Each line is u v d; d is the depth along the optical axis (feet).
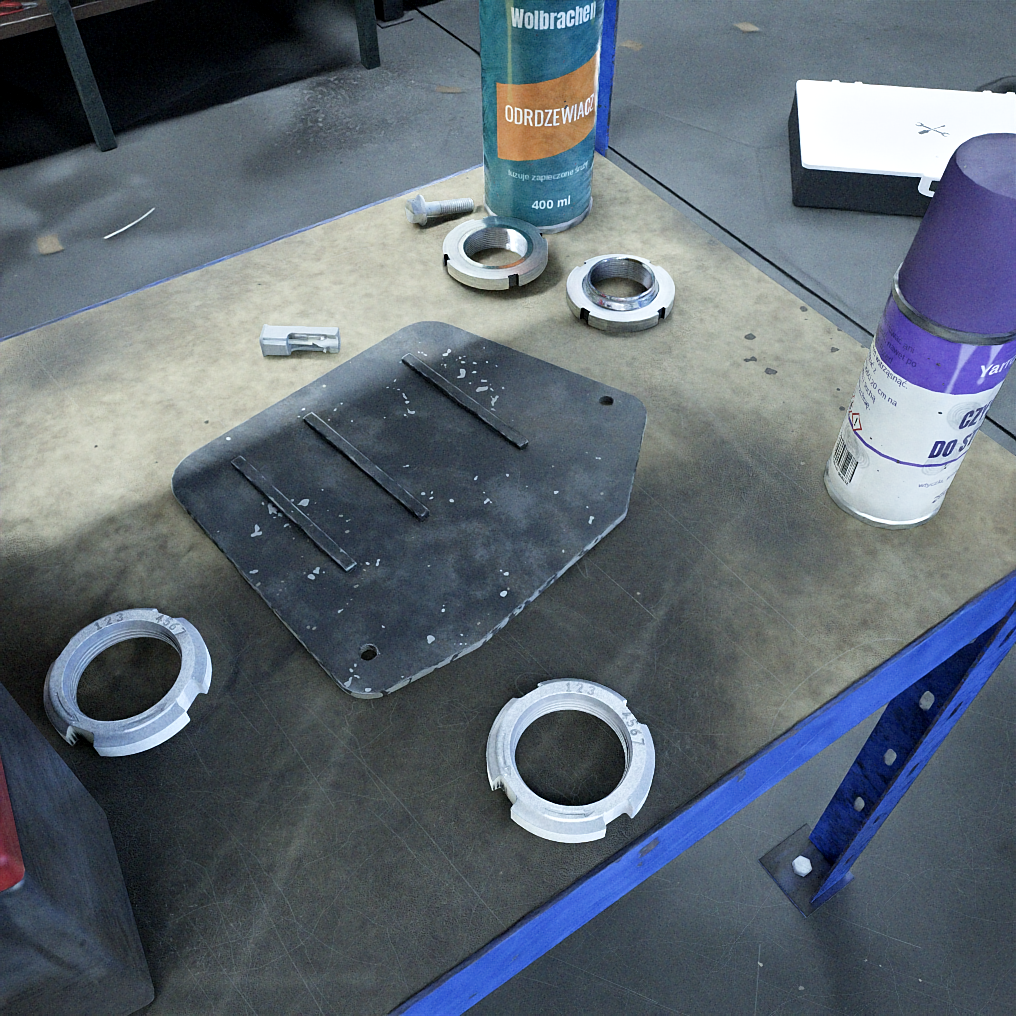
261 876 1.078
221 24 5.692
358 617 1.280
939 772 2.722
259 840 1.104
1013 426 3.586
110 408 1.549
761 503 1.422
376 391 1.555
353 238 1.842
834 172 4.339
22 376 1.597
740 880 2.531
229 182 4.626
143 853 1.094
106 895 0.956
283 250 1.817
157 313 1.700
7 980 0.815
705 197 4.543
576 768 1.159
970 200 1.034
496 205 1.844
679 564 1.352
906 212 4.434
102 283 4.132
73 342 1.651
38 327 1.677
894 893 2.510
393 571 1.328
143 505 1.420
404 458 1.462
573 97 1.658
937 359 1.162
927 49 5.487
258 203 4.514
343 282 1.756
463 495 1.415
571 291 1.699
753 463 1.473
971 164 1.040
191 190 4.583
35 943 0.795
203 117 5.012
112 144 4.798
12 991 0.832
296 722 1.198
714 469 1.465
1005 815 2.642
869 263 4.219
